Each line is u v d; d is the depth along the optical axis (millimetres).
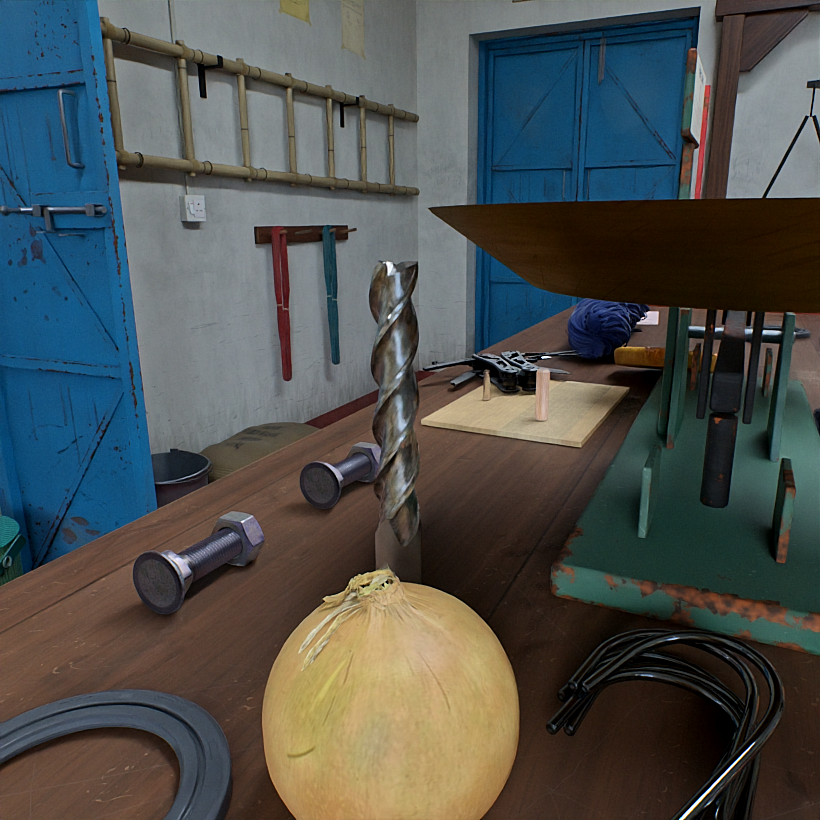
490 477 419
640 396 610
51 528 1885
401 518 251
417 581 261
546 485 406
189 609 277
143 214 2239
